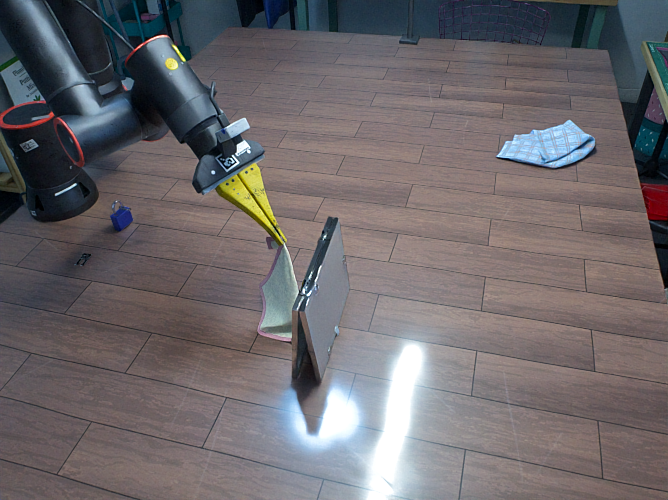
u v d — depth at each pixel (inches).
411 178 49.26
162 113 32.11
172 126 32.15
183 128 31.78
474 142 53.50
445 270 40.21
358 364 34.21
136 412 32.19
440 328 36.12
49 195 45.43
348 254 41.93
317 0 133.43
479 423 30.81
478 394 32.24
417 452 29.66
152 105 33.01
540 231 43.09
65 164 45.03
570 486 27.89
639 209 44.71
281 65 69.26
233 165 32.93
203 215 46.33
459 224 44.13
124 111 33.69
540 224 43.74
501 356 34.22
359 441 30.29
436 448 29.79
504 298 37.89
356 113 58.87
